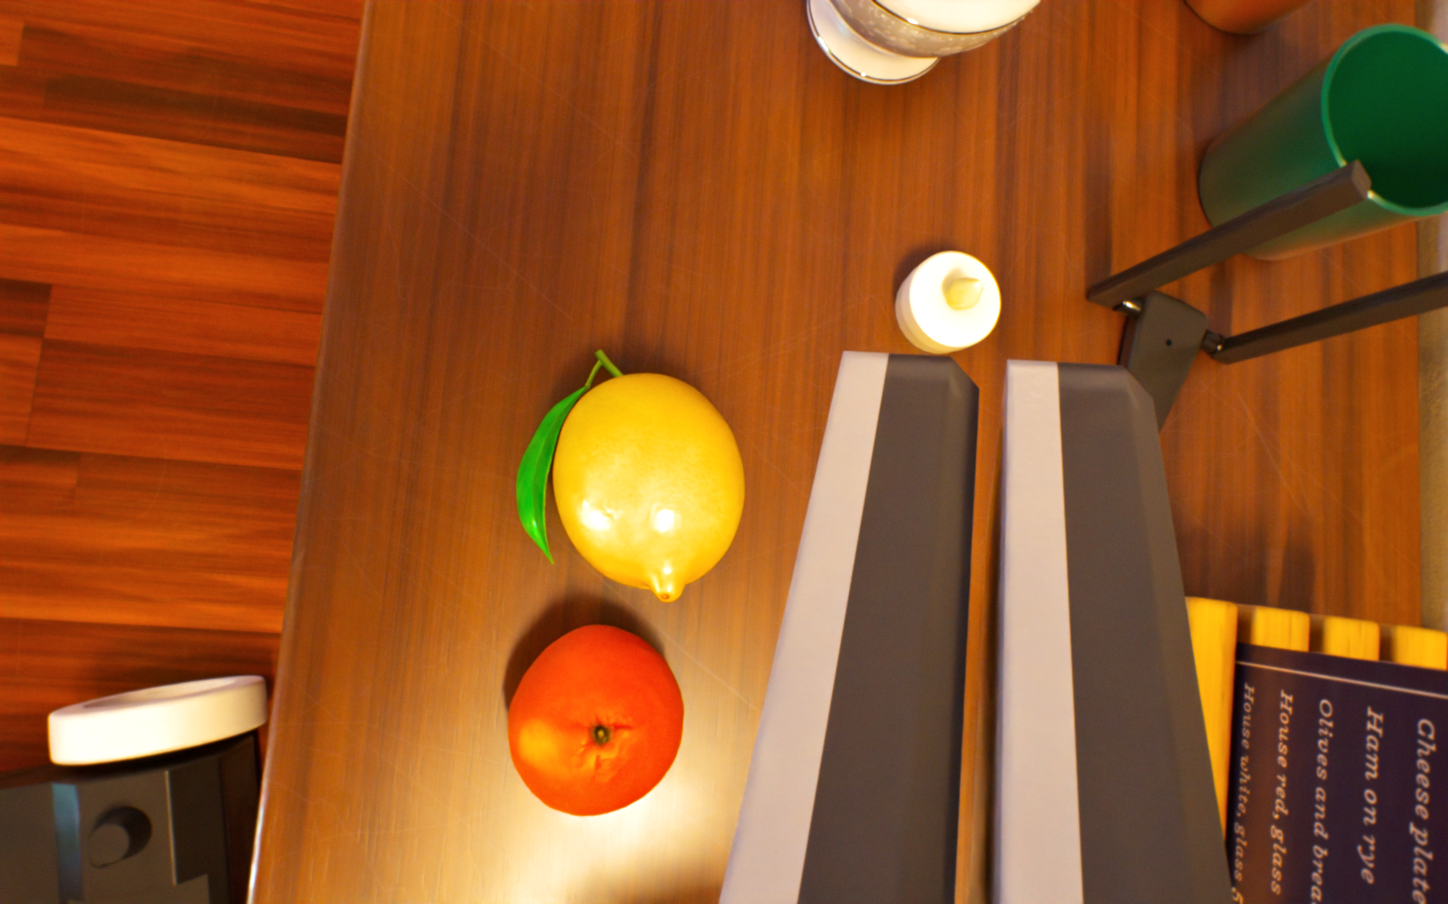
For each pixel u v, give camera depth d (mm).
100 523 1133
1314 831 268
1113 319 403
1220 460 406
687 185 374
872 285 384
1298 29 437
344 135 1234
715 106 380
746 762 355
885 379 62
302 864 324
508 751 340
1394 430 424
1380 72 443
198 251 1186
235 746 1024
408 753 334
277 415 1183
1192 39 426
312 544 335
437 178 356
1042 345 396
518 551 348
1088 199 407
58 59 1178
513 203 361
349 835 327
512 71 366
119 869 914
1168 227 413
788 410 372
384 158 353
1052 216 403
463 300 353
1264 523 407
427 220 354
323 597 334
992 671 54
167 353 1167
